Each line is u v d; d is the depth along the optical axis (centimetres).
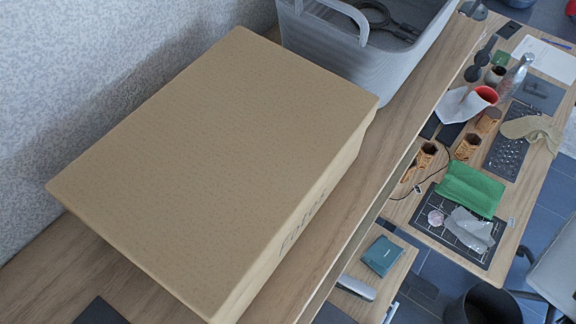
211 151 38.9
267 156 38.8
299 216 38.7
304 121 41.3
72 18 35.9
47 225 46.4
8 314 40.9
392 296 128.8
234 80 44.0
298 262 44.9
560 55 197.2
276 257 41.5
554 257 167.8
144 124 40.3
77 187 36.2
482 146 165.6
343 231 47.2
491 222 146.8
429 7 67.6
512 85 167.6
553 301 159.6
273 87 43.7
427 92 59.7
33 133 38.6
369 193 50.0
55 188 36.1
